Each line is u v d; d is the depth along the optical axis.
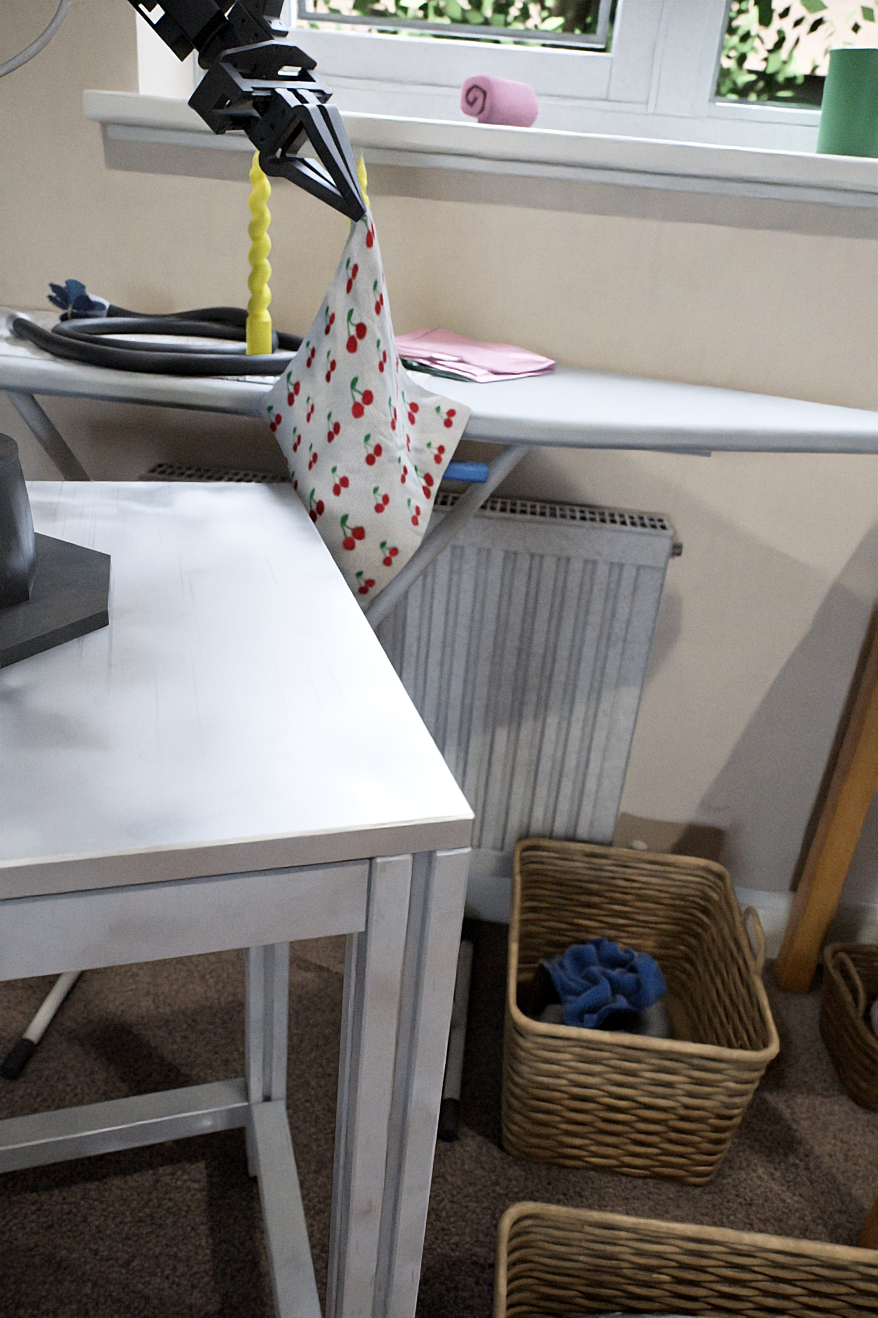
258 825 0.345
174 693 0.431
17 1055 1.180
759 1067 1.024
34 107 1.105
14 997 1.294
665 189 1.072
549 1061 1.047
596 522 1.154
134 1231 1.017
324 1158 1.114
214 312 1.035
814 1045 1.339
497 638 1.230
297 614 0.526
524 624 1.218
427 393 0.790
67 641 0.470
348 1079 0.441
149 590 0.539
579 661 1.230
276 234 1.138
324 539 0.741
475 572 1.191
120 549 0.597
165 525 0.647
